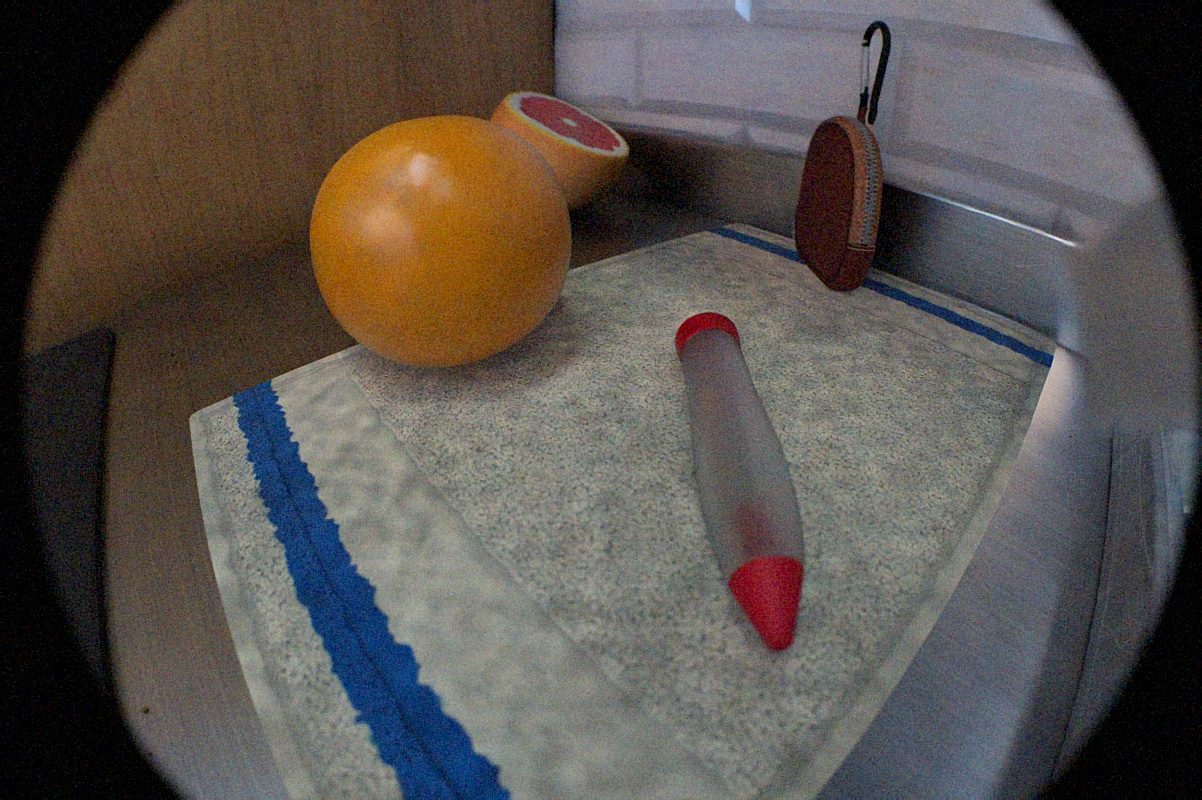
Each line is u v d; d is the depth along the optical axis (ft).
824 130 0.826
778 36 0.982
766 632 0.317
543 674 0.339
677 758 0.288
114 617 0.342
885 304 0.850
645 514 0.468
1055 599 0.371
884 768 0.279
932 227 0.886
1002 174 0.788
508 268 0.525
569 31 1.407
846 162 0.759
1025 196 0.774
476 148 0.495
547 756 0.289
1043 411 0.613
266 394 0.619
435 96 1.295
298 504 0.464
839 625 0.365
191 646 0.335
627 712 0.316
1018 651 0.336
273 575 0.392
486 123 0.538
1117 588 0.325
